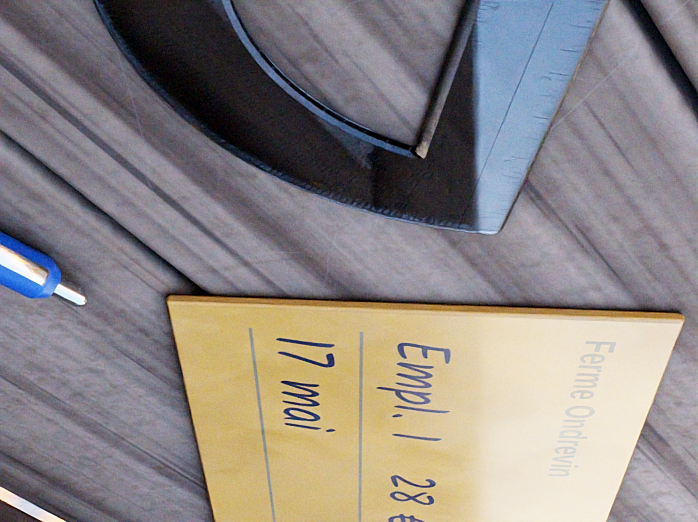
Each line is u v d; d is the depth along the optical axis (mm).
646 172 282
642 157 278
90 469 415
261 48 256
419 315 326
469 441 380
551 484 401
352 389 358
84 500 434
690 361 345
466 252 309
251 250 312
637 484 407
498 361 342
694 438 381
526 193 290
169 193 295
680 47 251
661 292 319
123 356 355
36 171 294
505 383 352
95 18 251
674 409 367
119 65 261
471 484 404
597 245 304
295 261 315
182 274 329
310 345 340
